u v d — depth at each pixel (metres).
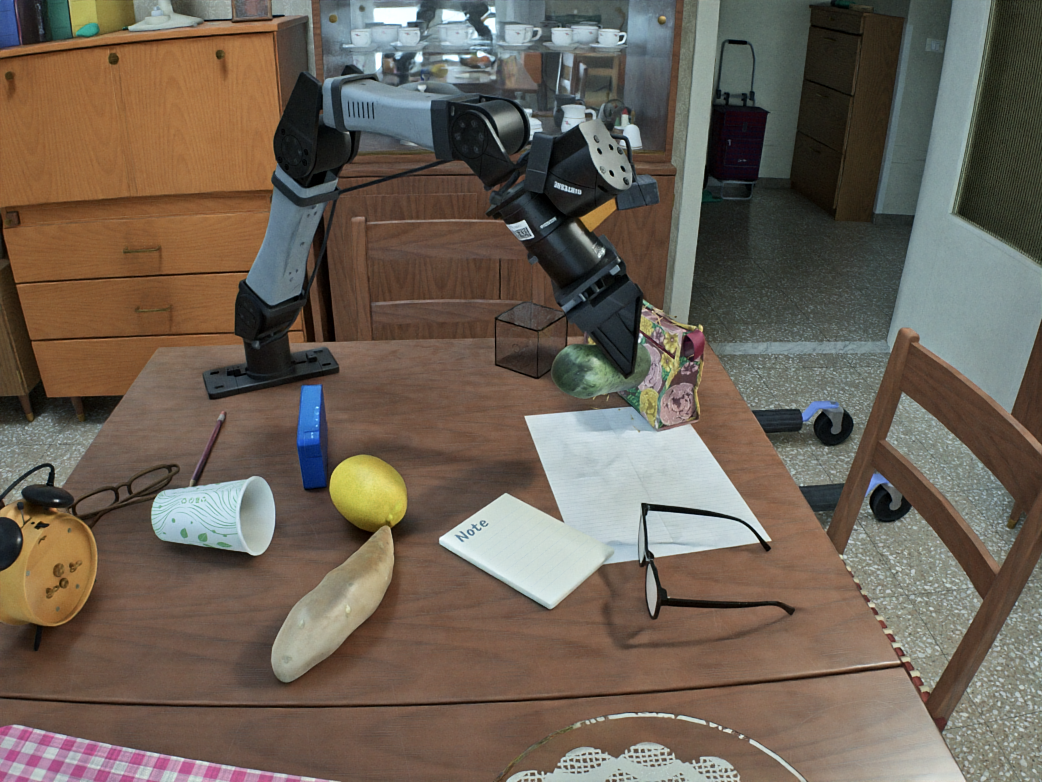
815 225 4.486
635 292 0.733
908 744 0.587
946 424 1.018
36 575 0.636
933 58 4.088
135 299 2.186
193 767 0.560
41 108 1.887
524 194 0.727
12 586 0.611
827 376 2.811
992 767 1.371
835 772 0.568
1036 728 1.443
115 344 2.250
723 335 3.099
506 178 0.744
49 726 0.580
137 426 0.993
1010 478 0.884
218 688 0.632
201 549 0.787
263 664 0.658
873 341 3.089
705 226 4.376
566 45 2.115
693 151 2.544
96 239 2.086
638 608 0.731
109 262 2.123
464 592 0.746
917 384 1.072
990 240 2.301
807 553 0.799
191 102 1.931
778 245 4.124
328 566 0.773
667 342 0.970
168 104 1.926
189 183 2.037
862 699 0.630
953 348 2.546
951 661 0.940
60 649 0.655
